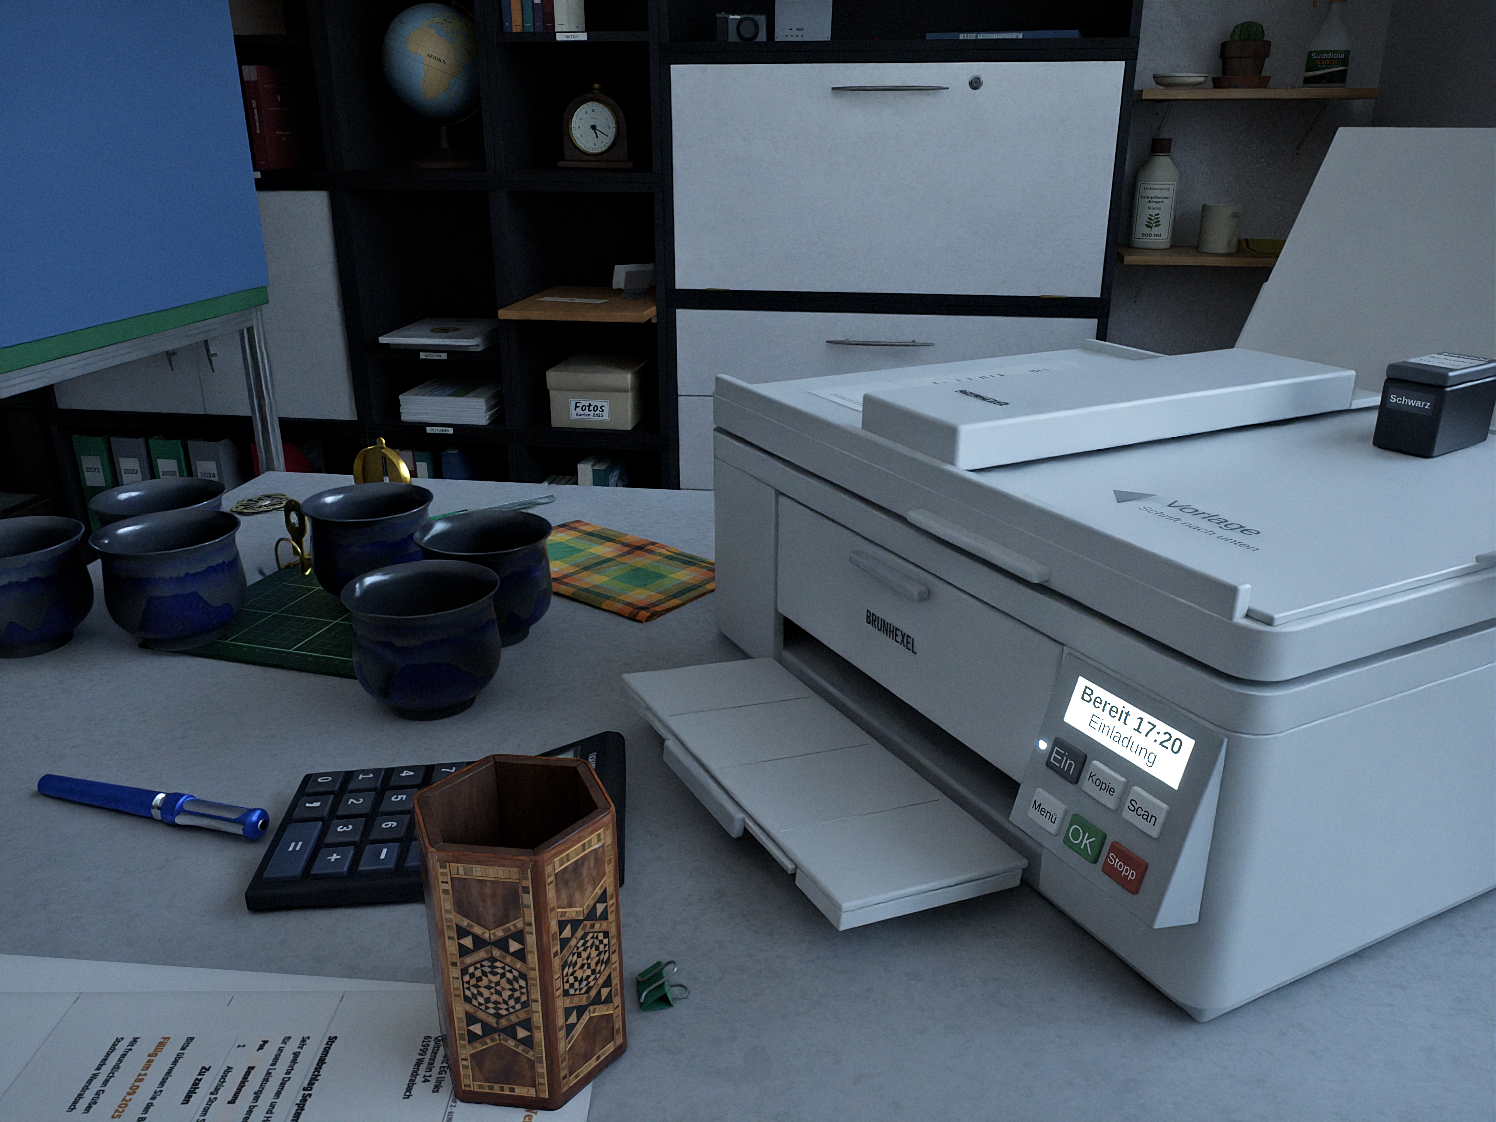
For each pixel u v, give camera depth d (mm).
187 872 546
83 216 1682
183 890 533
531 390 2637
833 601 635
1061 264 2301
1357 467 554
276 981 476
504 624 754
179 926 510
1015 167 2251
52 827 581
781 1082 427
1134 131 2564
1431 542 455
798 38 2348
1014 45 2177
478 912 385
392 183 2446
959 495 518
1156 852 422
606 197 2767
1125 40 2147
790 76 2255
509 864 377
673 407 2526
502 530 811
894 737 614
